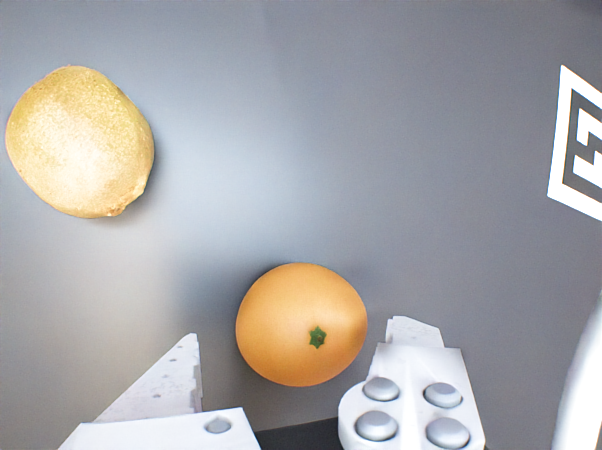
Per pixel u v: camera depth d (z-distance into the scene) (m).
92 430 0.052
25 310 0.140
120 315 0.152
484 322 0.208
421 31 0.189
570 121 0.226
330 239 0.178
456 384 0.060
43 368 0.142
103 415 0.066
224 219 0.163
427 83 0.191
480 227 0.204
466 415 0.051
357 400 0.057
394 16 0.184
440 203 0.195
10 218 0.137
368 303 0.185
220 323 0.164
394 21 0.184
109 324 0.150
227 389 0.166
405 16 0.186
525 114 0.213
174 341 0.159
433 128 0.193
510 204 0.210
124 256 0.152
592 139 0.234
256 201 0.167
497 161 0.206
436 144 0.193
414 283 0.192
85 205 0.115
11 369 0.138
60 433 0.145
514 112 0.210
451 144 0.196
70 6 0.140
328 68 0.174
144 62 0.150
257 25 0.164
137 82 0.150
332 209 0.178
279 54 0.167
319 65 0.173
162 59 0.153
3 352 0.137
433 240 0.195
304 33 0.170
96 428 0.052
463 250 0.201
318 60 0.173
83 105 0.108
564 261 0.227
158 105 0.153
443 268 0.197
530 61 0.214
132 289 0.153
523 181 0.213
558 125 0.222
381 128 0.184
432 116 0.192
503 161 0.208
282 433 0.060
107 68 0.146
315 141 0.174
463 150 0.199
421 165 0.191
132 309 0.153
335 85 0.176
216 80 0.160
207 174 0.160
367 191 0.183
